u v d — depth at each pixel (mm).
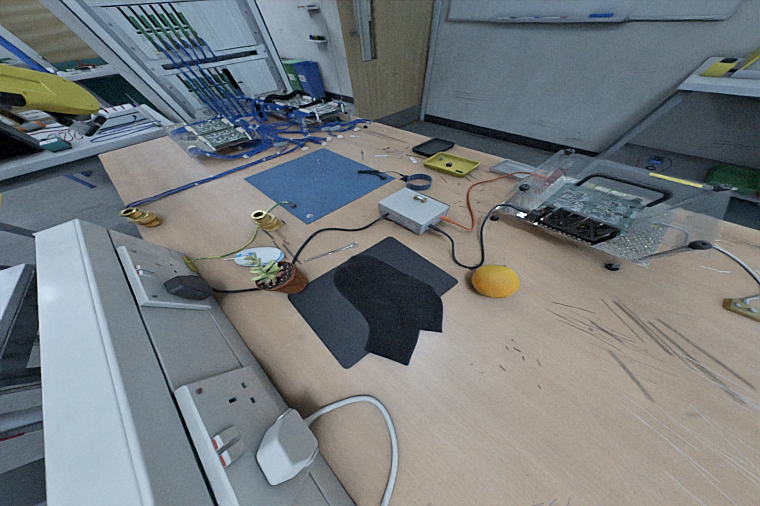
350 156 598
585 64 1377
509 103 1820
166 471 119
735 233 357
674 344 255
